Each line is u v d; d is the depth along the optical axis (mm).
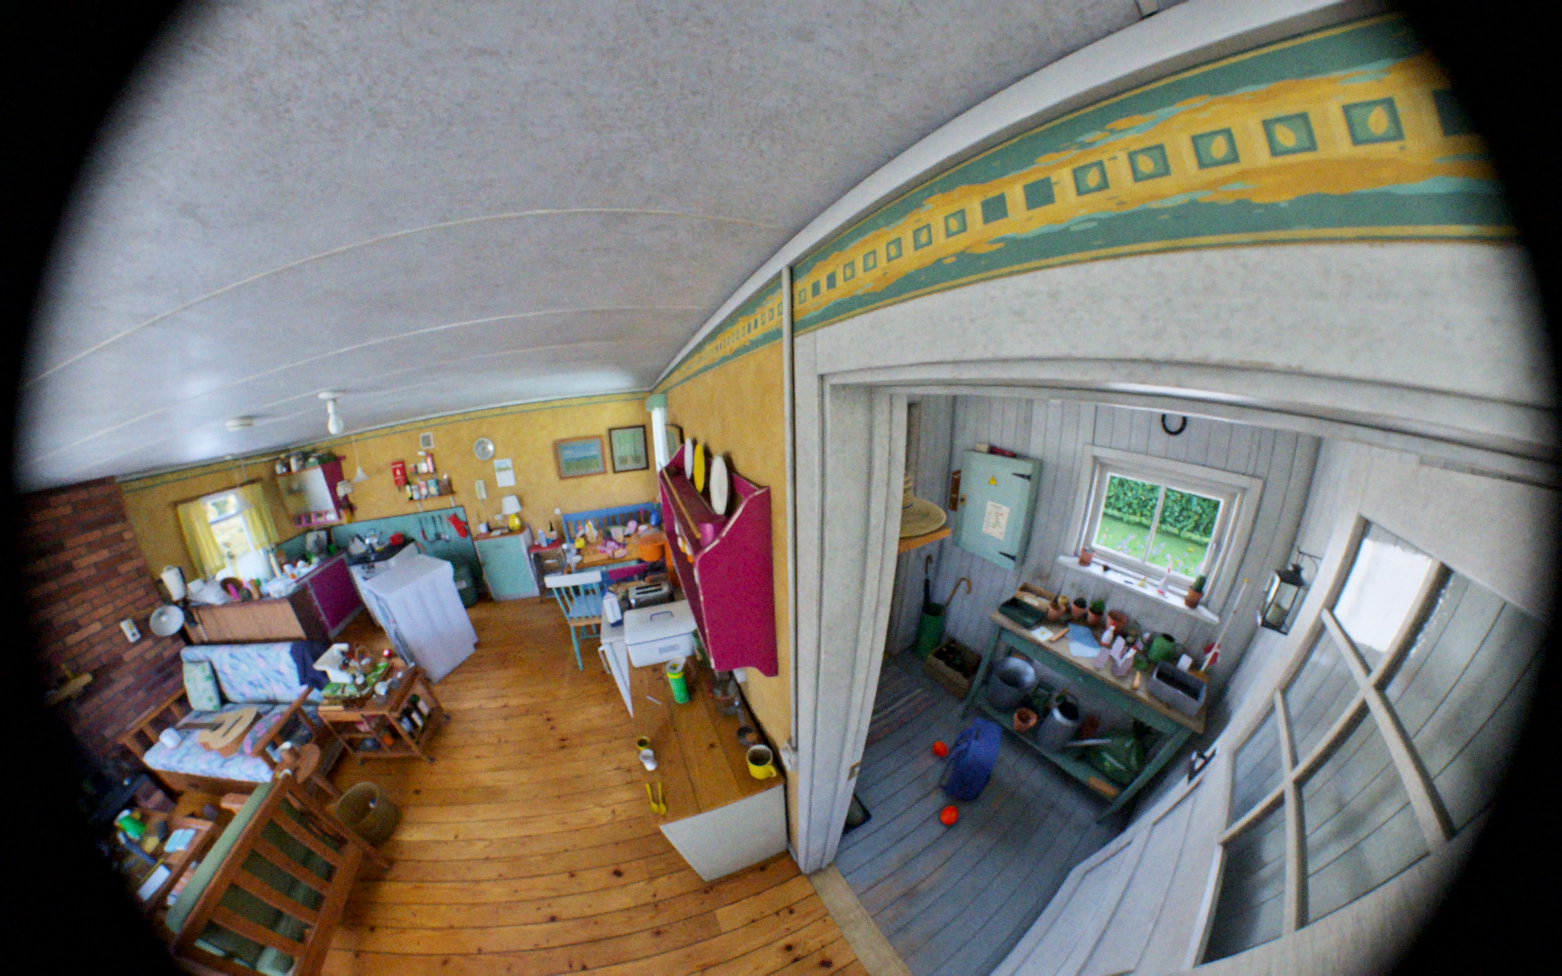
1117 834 637
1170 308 83
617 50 83
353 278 163
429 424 2276
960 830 978
